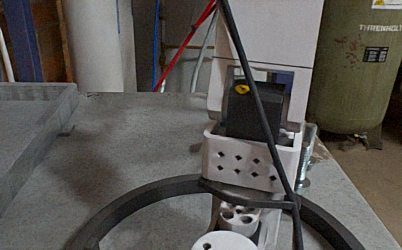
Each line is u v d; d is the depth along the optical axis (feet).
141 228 0.922
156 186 1.005
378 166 6.223
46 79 3.119
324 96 6.227
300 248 0.558
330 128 6.434
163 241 0.882
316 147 1.342
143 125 1.482
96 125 1.472
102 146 1.312
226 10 0.580
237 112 0.603
